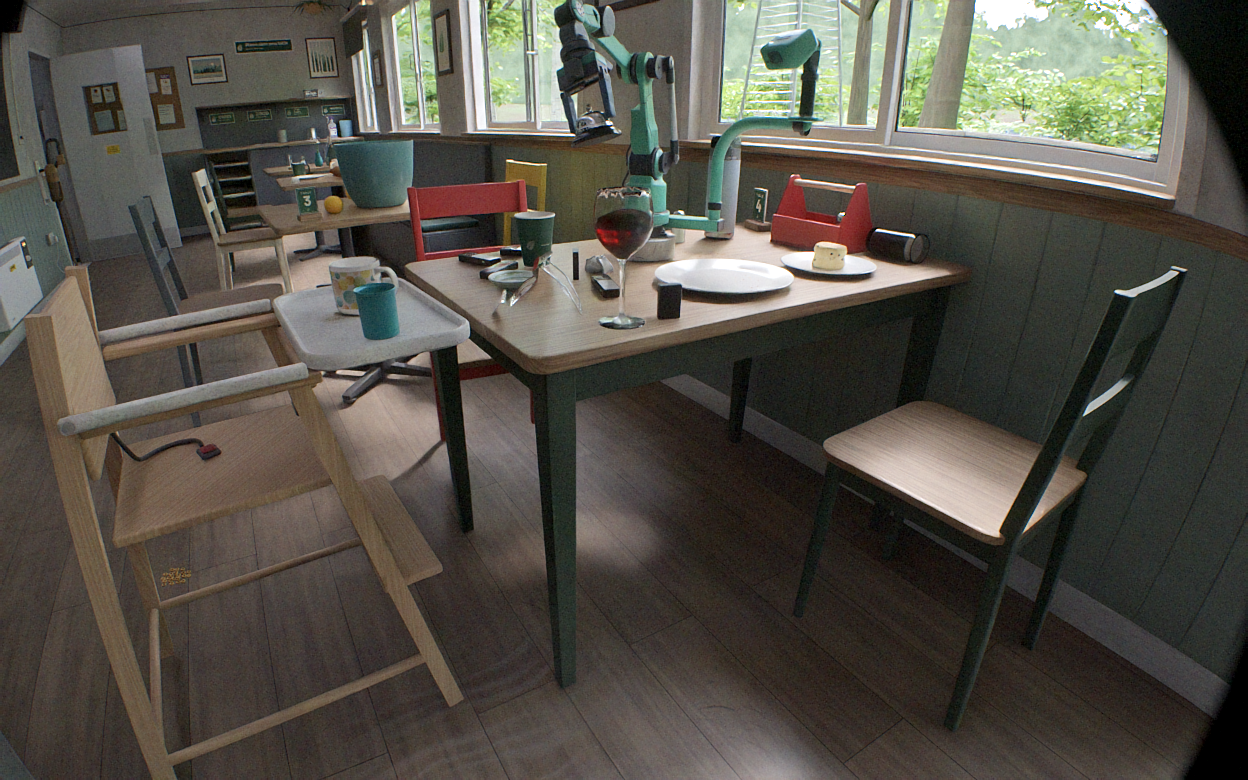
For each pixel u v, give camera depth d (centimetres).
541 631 137.3
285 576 154.2
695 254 143.4
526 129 330.7
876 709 116.0
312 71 660.7
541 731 114.4
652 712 117.8
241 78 628.2
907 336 156.2
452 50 383.2
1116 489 117.9
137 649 130.1
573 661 120.9
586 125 93.4
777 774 104.9
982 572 150.2
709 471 197.2
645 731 114.0
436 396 207.9
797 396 196.0
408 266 136.9
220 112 629.3
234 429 109.7
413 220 182.1
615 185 258.1
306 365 85.7
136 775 102.0
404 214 216.2
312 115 677.9
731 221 156.2
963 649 128.1
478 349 172.2
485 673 126.9
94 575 76.8
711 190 130.3
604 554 161.0
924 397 156.0
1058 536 115.7
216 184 446.4
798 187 153.6
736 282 116.8
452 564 158.3
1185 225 95.0
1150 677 115.1
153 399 73.0
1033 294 125.2
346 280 100.5
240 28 607.1
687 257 140.5
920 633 133.2
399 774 106.0
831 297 110.0
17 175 369.4
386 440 219.2
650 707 118.9
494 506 181.4
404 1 465.7
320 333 96.7
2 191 338.7
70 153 511.6
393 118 549.7
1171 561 109.4
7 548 160.9
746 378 202.1
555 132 302.6
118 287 452.3
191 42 589.1
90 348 89.7
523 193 191.4
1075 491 109.4
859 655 128.6
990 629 99.9
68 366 74.7
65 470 71.3
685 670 126.9
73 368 76.9
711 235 158.0
